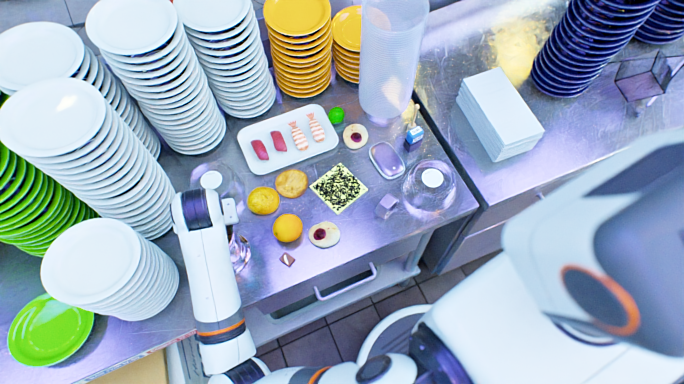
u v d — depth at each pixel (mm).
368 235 1039
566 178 1197
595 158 1122
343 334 1805
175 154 1135
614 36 990
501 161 1121
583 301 314
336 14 1135
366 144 1145
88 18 808
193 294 723
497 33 1298
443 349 501
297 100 1205
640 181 316
